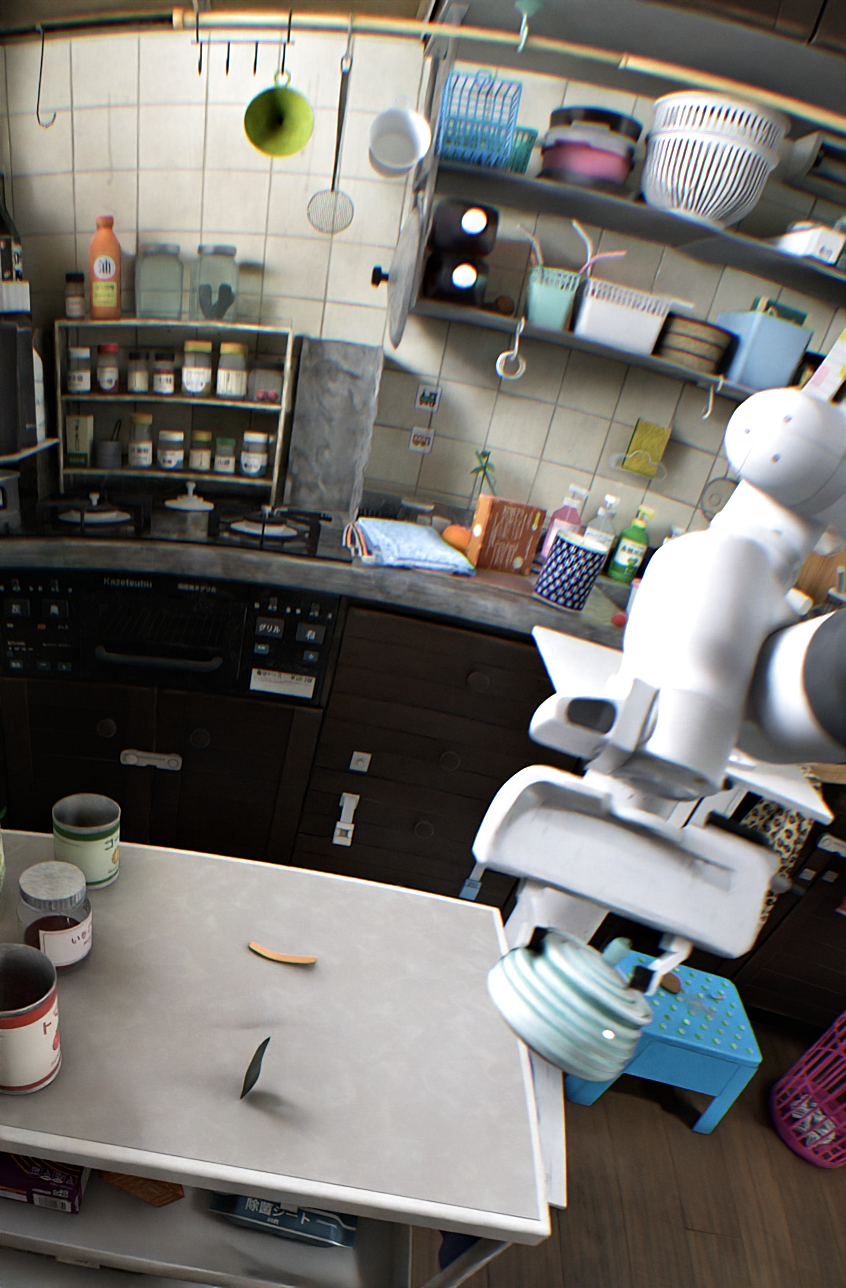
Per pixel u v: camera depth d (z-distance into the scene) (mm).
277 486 1173
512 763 1109
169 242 789
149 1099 612
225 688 1138
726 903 362
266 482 1107
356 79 476
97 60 512
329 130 559
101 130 619
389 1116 597
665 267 579
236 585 977
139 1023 657
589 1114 1315
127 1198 879
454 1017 657
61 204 748
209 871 775
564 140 417
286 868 779
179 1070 627
